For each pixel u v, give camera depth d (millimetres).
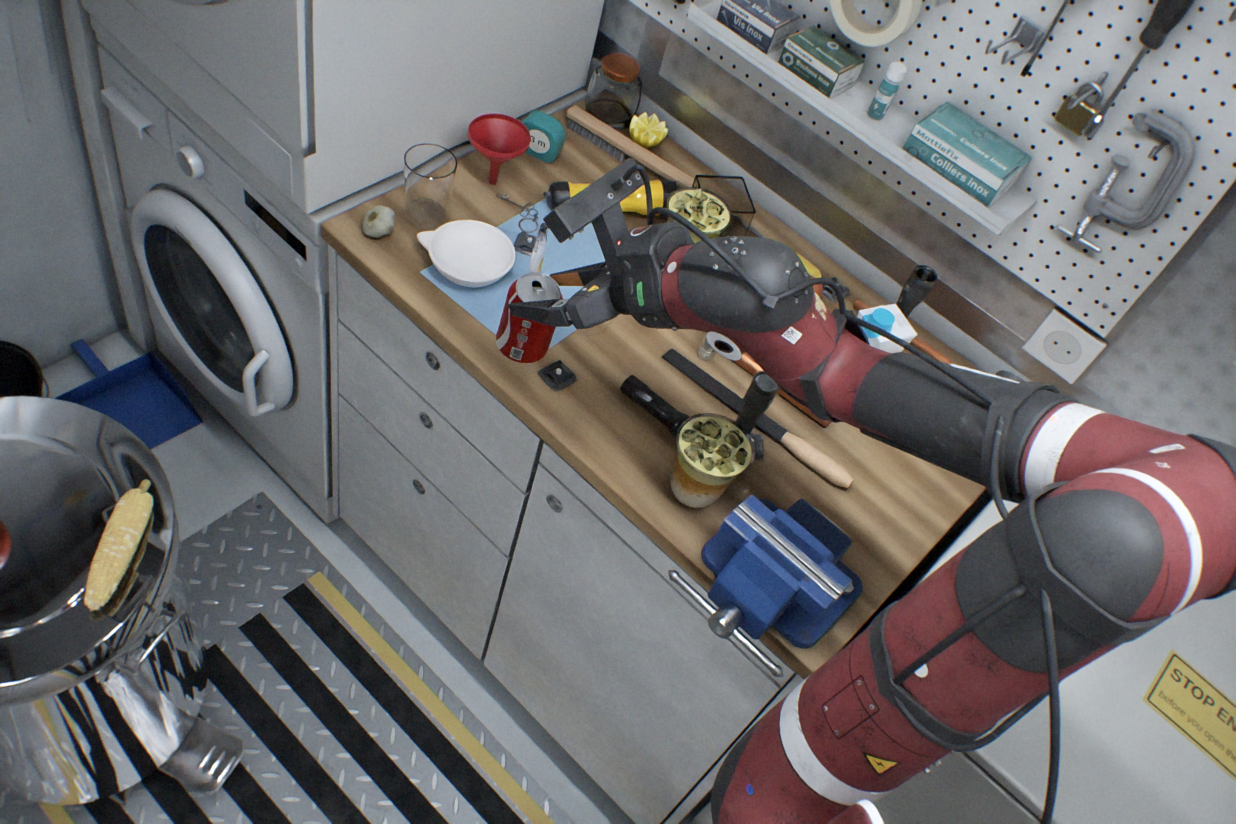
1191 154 1124
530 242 1476
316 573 2084
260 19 1246
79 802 1637
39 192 1927
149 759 1658
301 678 1950
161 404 2246
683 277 954
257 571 2062
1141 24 1105
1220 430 1311
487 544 1632
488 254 1442
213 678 1917
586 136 1652
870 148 1431
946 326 1525
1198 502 634
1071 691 1225
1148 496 621
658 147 1682
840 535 1199
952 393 866
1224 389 1280
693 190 1466
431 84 1441
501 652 1828
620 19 1654
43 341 2189
